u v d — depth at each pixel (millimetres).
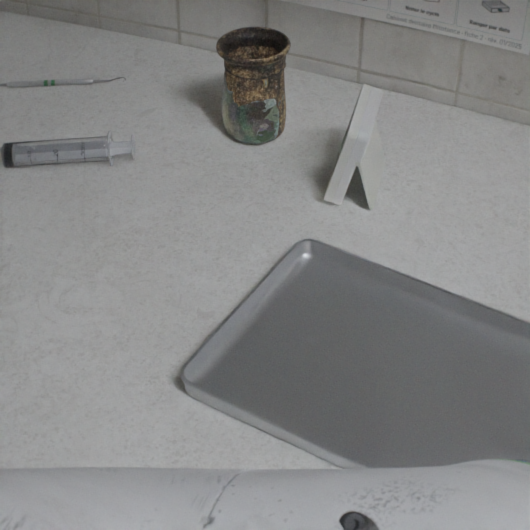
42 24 1117
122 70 1028
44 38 1088
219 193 859
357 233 819
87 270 779
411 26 943
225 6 1020
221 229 821
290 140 925
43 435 648
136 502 303
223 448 643
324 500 286
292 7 987
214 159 900
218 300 754
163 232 817
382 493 283
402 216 838
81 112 963
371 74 1000
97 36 1090
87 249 799
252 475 313
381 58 983
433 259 795
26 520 251
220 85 1004
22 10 1138
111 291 760
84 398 675
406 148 918
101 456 636
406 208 847
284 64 877
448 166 897
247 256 795
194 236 813
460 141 930
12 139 925
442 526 263
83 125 944
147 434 651
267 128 901
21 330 725
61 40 1084
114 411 666
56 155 872
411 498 277
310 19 988
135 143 919
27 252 795
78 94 990
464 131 944
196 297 756
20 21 1124
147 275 775
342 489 290
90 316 738
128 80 1011
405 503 275
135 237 812
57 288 762
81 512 274
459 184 875
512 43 908
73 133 933
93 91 994
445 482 282
